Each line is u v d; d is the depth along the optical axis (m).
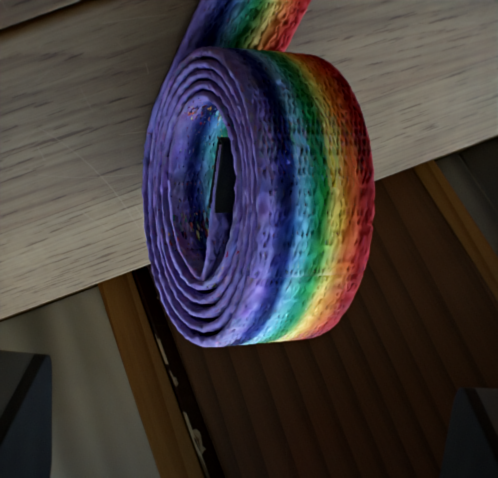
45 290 0.376
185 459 0.437
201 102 0.294
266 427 0.397
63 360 0.489
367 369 0.408
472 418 0.118
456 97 0.375
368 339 0.417
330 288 0.275
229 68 0.270
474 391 0.123
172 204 0.313
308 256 0.266
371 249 0.446
